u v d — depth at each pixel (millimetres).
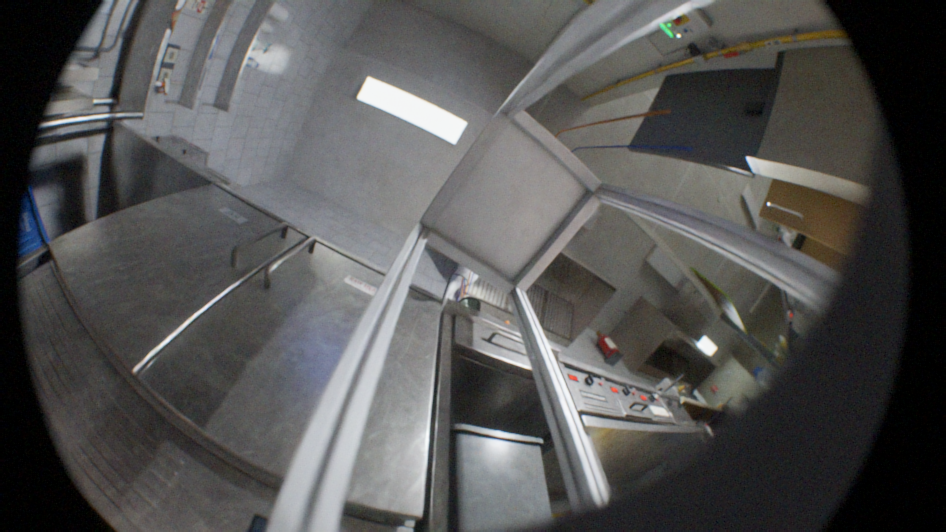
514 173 636
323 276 531
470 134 2384
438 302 711
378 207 2690
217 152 1253
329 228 2090
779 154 375
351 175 2515
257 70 1159
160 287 225
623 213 2766
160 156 444
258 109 1446
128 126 346
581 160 2616
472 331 705
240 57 858
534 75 273
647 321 3009
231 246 411
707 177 2614
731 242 222
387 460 273
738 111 601
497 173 635
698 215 292
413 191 2630
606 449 691
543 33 1502
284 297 411
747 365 4096
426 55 2084
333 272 564
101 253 140
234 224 467
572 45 167
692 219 307
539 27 1443
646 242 2942
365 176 2531
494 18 1585
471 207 674
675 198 2785
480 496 374
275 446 203
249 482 164
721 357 4367
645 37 902
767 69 389
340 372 187
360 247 2118
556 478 795
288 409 255
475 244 721
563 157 581
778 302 3713
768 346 3637
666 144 1039
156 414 130
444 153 2465
